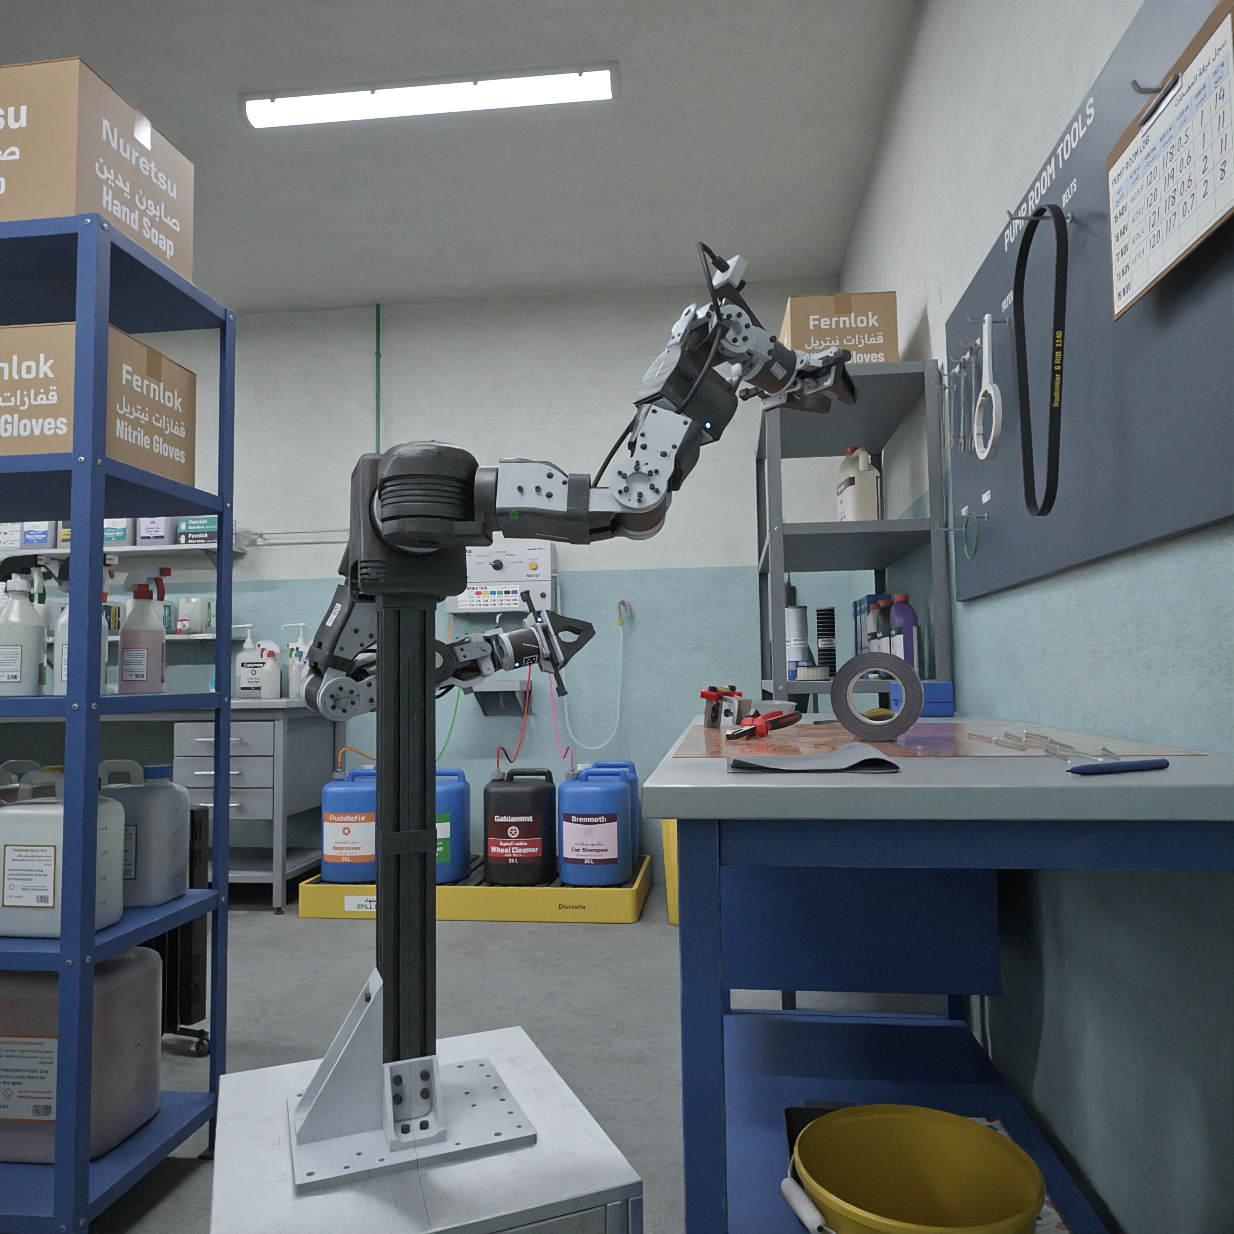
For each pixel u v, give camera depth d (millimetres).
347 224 3831
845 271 4173
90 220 1579
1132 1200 1351
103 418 1583
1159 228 1081
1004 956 1963
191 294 1861
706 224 3877
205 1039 2407
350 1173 921
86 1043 1506
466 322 4611
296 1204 885
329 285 4419
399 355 4643
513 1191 902
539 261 4198
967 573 2116
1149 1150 1292
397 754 1054
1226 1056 1083
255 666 4433
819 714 2228
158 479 1738
